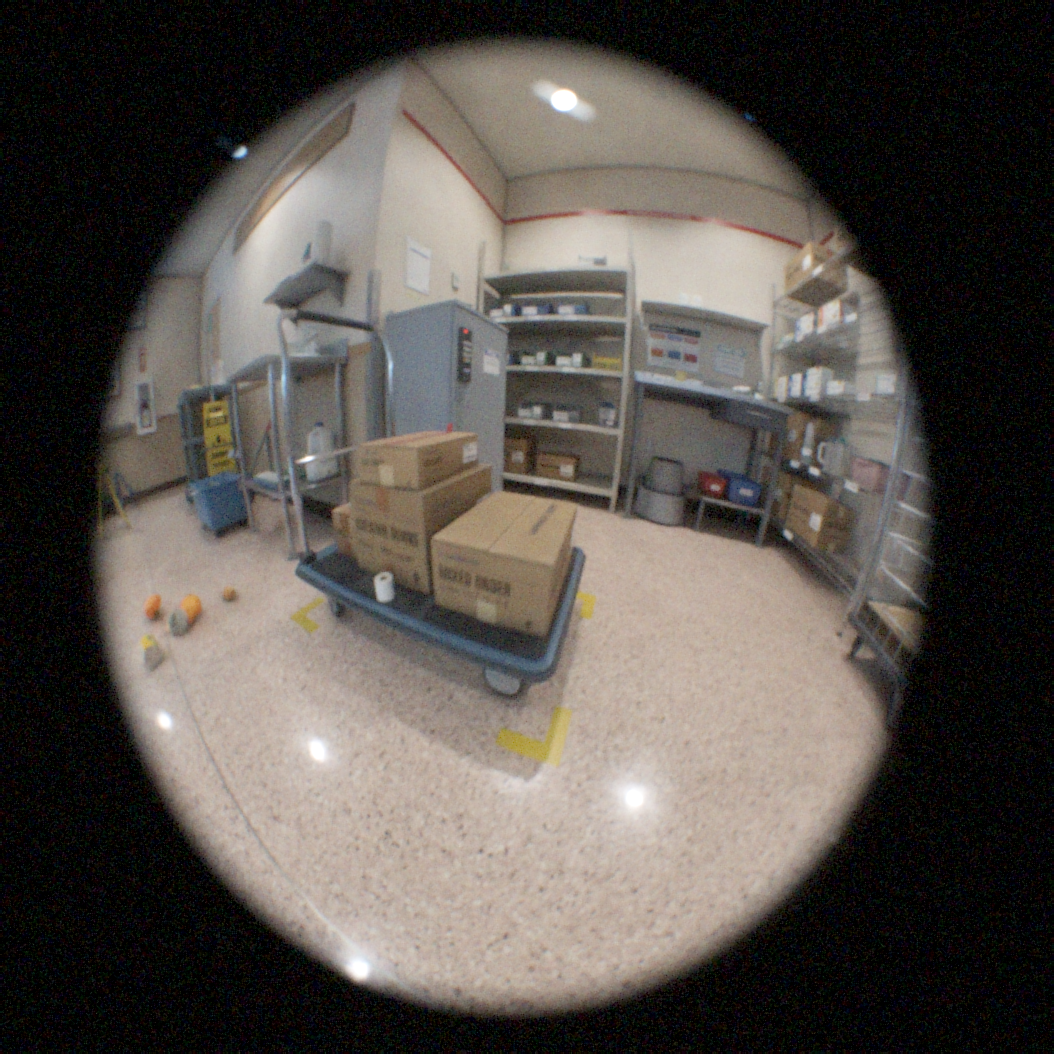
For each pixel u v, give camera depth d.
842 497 1.230
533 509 0.895
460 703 0.702
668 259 1.793
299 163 1.068
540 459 2.337
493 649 0.611
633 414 2.318
